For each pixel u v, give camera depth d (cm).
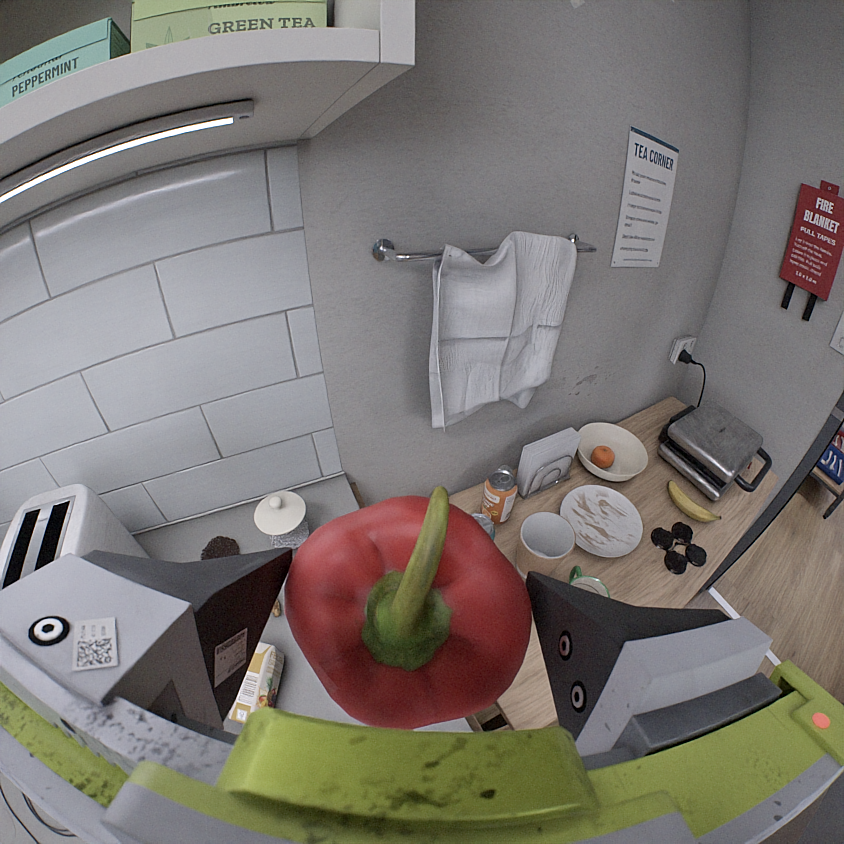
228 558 8.5
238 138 24.1
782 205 61.1
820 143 41.0
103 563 5.6
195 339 39.3
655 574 59.7
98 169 17.2
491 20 29.8
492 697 8.4
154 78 7.3
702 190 65.2
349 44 9.8
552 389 77.8
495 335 49.3
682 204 64.7
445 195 43.7
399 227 43.7
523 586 9.8
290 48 9.1
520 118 40.5
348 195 38.5
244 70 9.2
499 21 30.2
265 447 53.0
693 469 77.0
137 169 24.0
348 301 46.6
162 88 8.2
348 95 16.0
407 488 73.7
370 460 64.6
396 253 40.1
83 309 29.5
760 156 60.3
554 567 56.9
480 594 9.4
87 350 32.1
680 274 78.9
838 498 124.9
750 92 51.7
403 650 9.1
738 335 90.0
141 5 7.2
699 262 80.7
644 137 49.6
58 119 6.2
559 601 8.6
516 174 45.8
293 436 54.3
